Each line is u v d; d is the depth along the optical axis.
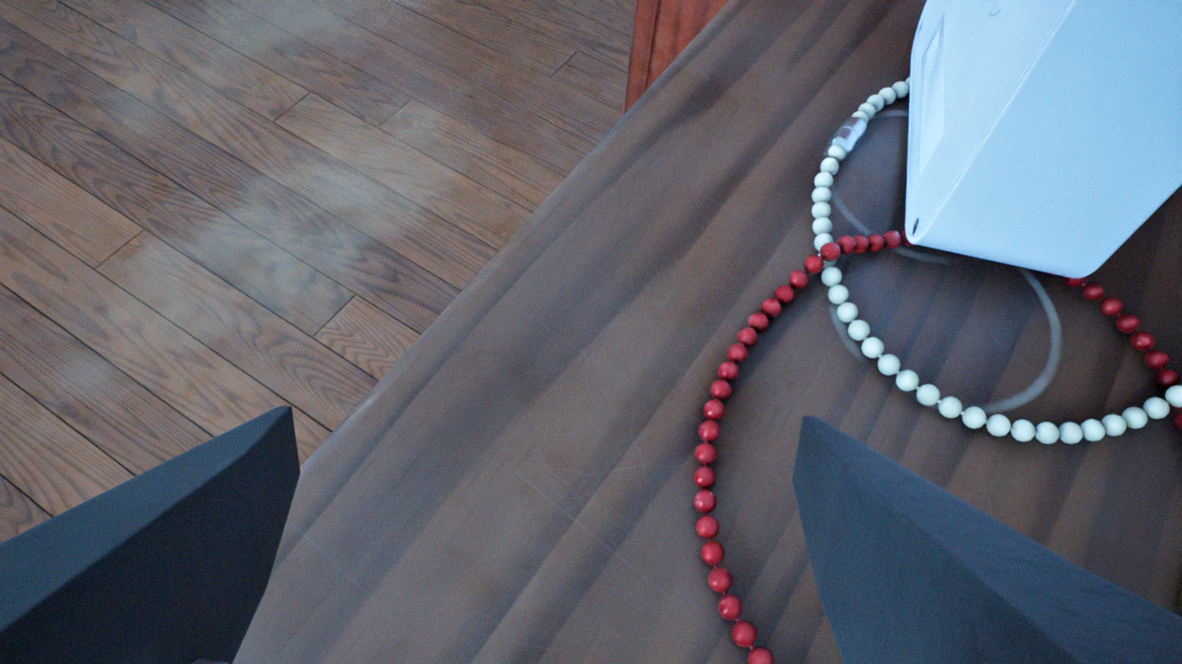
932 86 0.251
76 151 1.469
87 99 1.541
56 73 1.575
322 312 1.308
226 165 1.467
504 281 0.232
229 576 0.084
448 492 0.197
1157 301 0.240
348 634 0.179
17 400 1.199
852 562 0.086
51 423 1.182
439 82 1.613
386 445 0.203
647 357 0.221
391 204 1.437
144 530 0.069
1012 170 0.199
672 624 0.183
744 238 0.245
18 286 1.306
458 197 1.453
